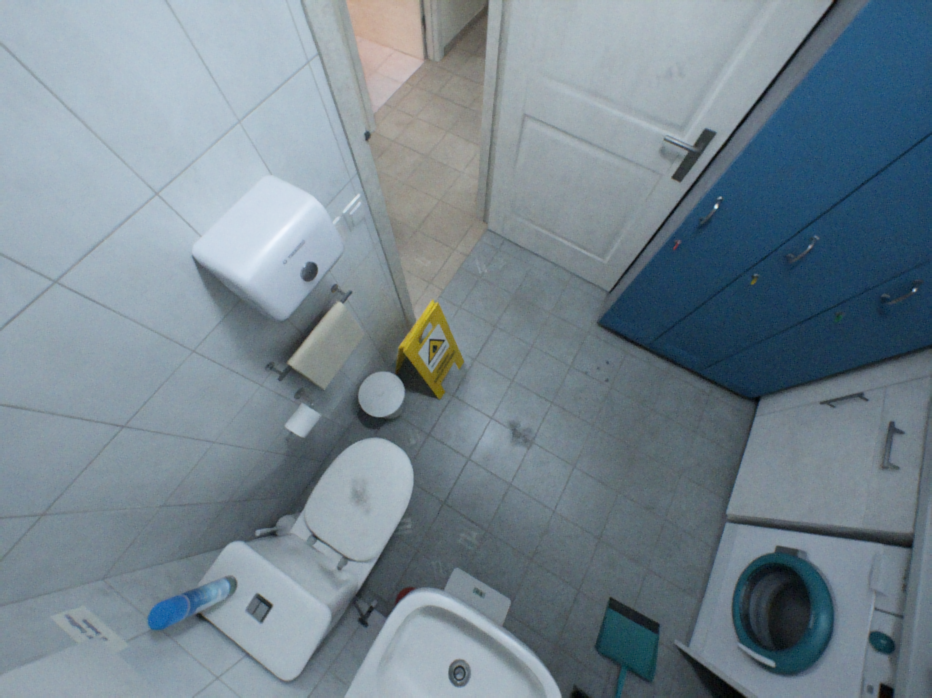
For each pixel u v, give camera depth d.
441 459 1.896
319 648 1.172
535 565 1.727
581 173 1.685
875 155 0.887
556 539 1.768
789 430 1.639
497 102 1.679
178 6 0.514
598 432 1.953
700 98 1.209
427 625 1.042
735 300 1.464
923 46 0.718
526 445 1.925
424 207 2.484
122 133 0.528
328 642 1.229
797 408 1.662
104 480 0.786
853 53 0.772
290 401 1.302
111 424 0.736
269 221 0.722
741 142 1.087
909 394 1.228
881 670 0.970
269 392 1.163
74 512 0.760
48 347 0.577
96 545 0.853
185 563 1.173
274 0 0.618
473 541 1.761
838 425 1.419
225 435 1.074
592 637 1.629
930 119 0.792
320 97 0.792
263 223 0.721
